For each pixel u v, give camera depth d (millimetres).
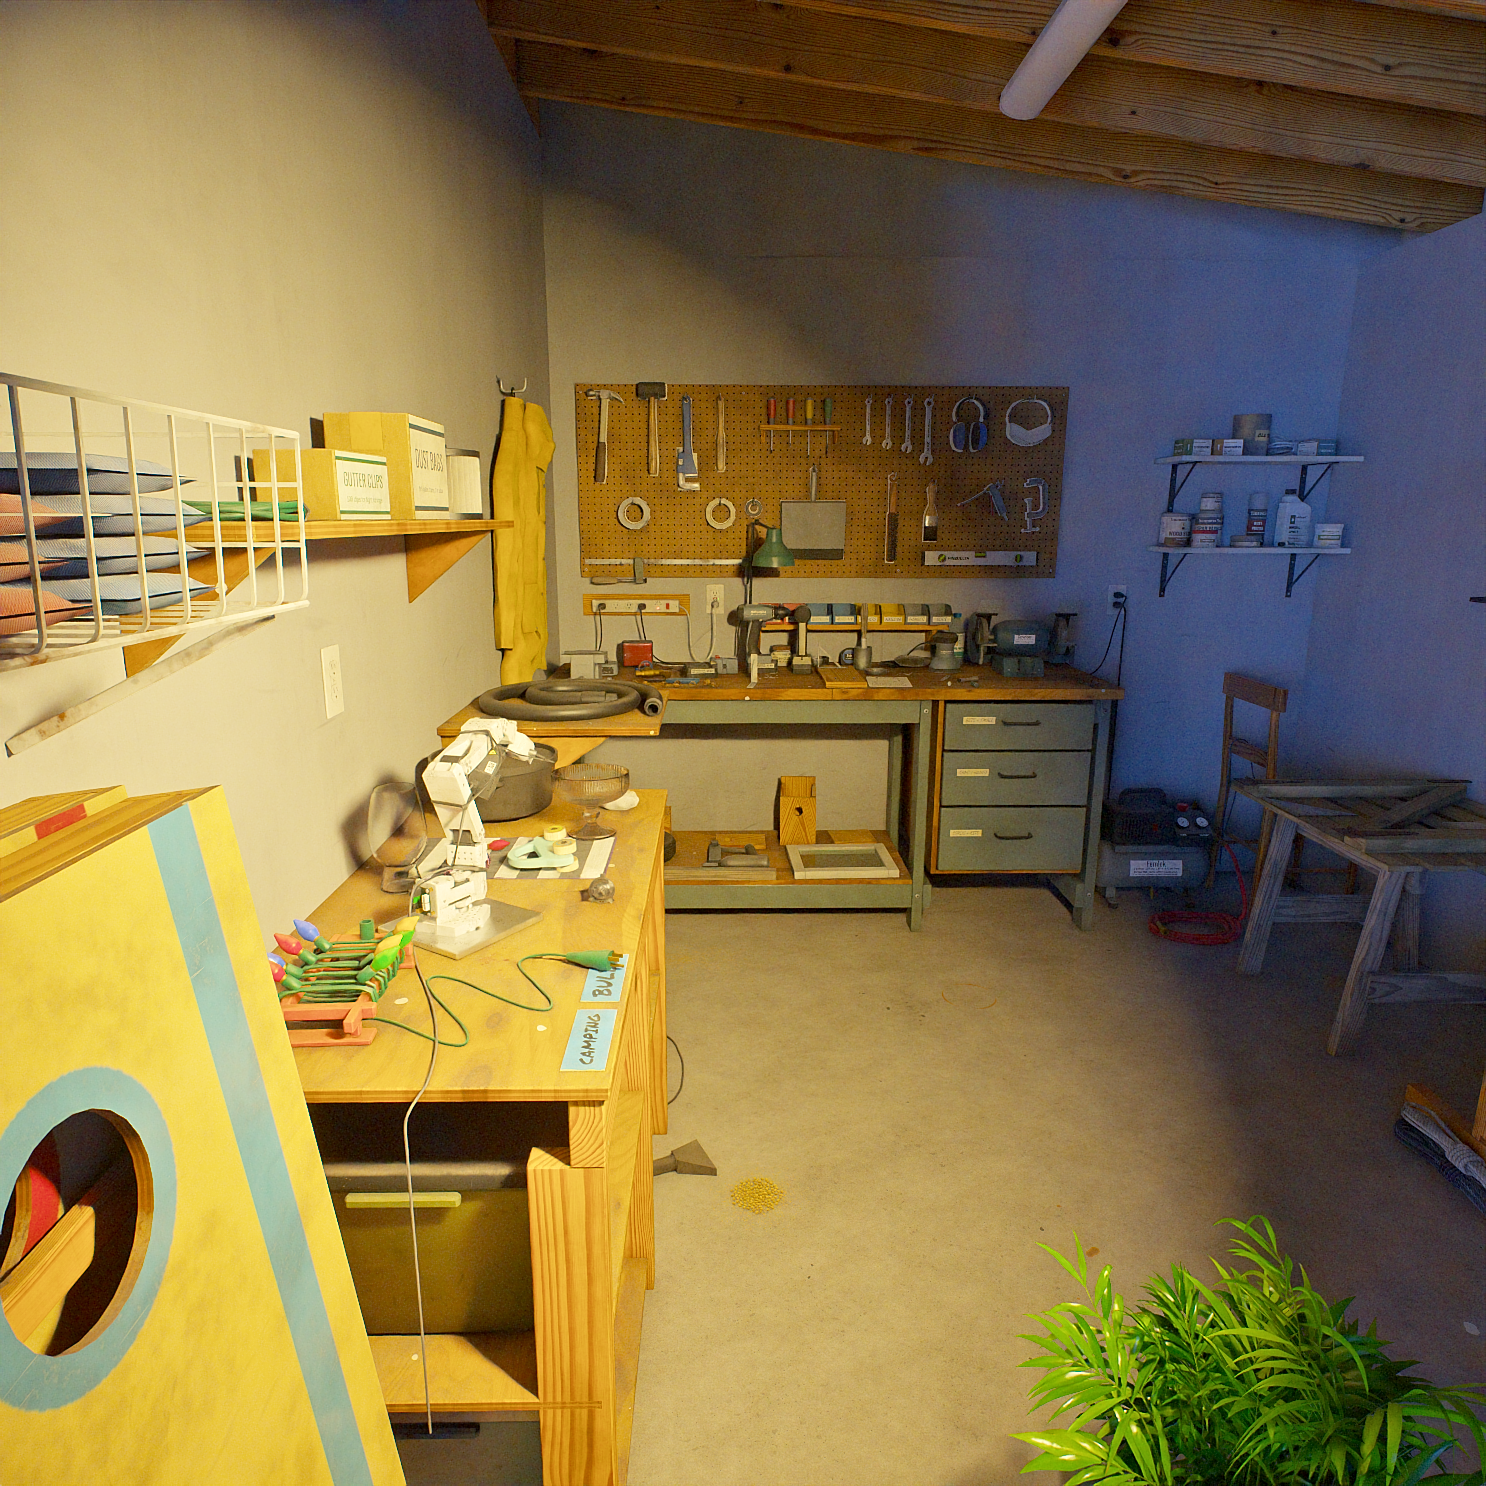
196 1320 770
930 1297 1889
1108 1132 2399
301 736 1498
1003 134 3157
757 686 3358
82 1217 747
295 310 1479
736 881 3504
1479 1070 2675
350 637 1697
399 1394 1177
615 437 3706
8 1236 881
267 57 1388
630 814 2043
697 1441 1593
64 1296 756
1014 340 3680
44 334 929
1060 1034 2854
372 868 1724
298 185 1490
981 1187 2200
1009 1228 2073
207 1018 838
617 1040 1161
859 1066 2684
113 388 1035
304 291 1511
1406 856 2562
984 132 3155
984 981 3179
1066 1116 2462
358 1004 1166
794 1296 1890
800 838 3870
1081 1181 2221
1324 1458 1092
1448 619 3201
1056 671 3710
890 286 3629
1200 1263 1978
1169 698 4004
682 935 3520
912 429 3721
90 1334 669
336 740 1635
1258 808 4119
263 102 1376
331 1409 956
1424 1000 2685
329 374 1607
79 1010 687
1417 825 2790
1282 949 3423
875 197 3560
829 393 3685
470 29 2520
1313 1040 2826
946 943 3462
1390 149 2819
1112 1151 2327
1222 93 2778
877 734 4014
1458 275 3156
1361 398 3634
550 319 3631
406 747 2000
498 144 2837
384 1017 1212
